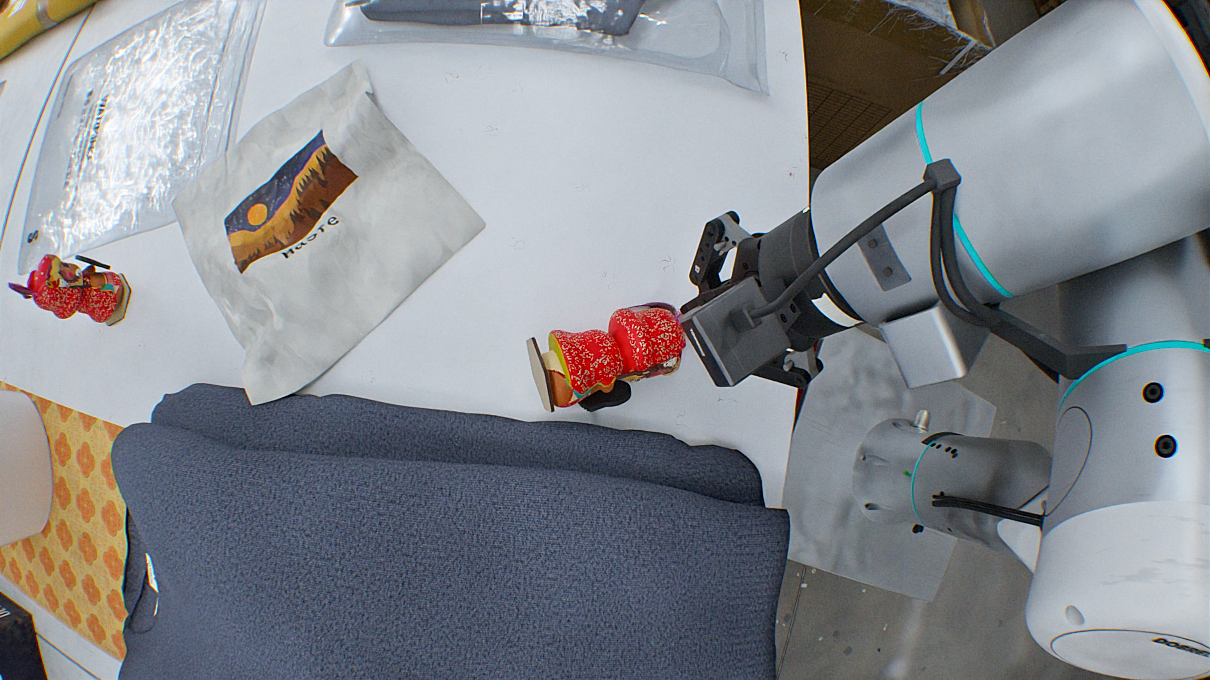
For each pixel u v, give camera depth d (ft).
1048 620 0.320
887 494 1.843
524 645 1.066
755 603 1.199
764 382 1.438
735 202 1.466
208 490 0.973
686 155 1.473
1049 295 4.460
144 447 1.016
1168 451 0.238
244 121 1.482
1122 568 0.240
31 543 1.387
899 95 2.993
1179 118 0.179
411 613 1.027
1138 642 0.218
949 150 0.455
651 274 1.453
